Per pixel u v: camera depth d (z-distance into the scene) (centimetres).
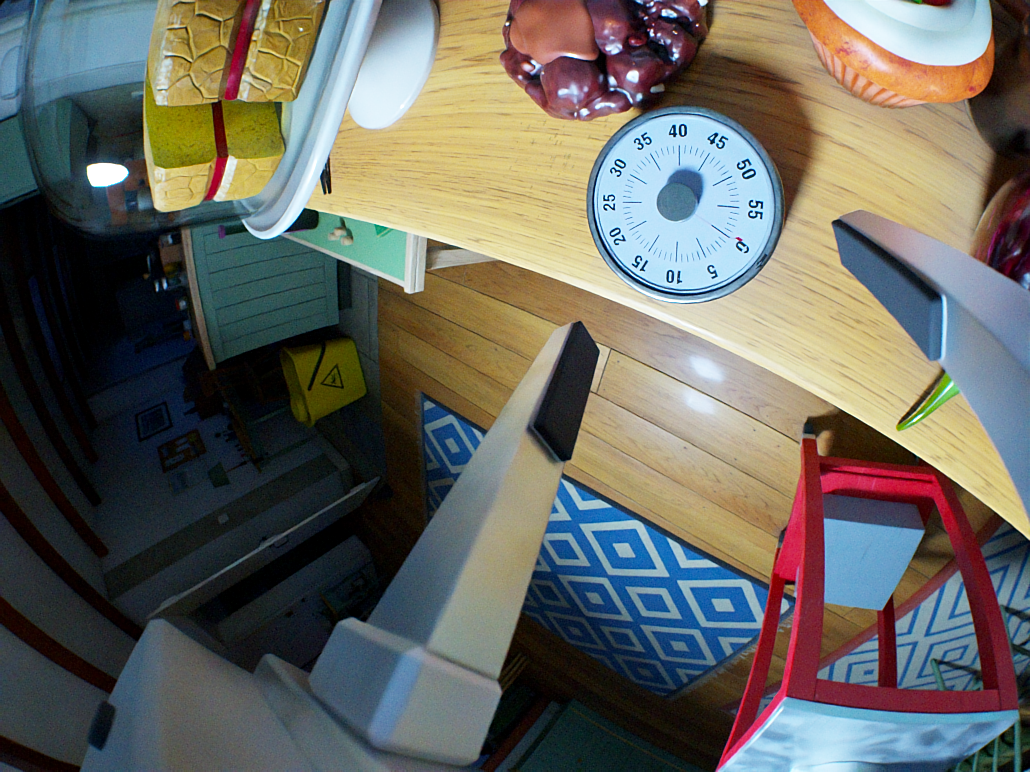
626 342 111.0
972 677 48.5
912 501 54.0
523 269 123.1
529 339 133.3
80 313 266.8
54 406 148.3
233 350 146.3
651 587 142.1
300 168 13.6
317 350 195.9
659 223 12.8
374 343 200.1
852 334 11.4
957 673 54.8
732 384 95.4
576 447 139.2
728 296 14.3
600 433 130.0
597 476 138.3
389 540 320.1
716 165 10.5
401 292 168.2
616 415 123.2
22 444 82.8
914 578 70.2
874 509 57.9
